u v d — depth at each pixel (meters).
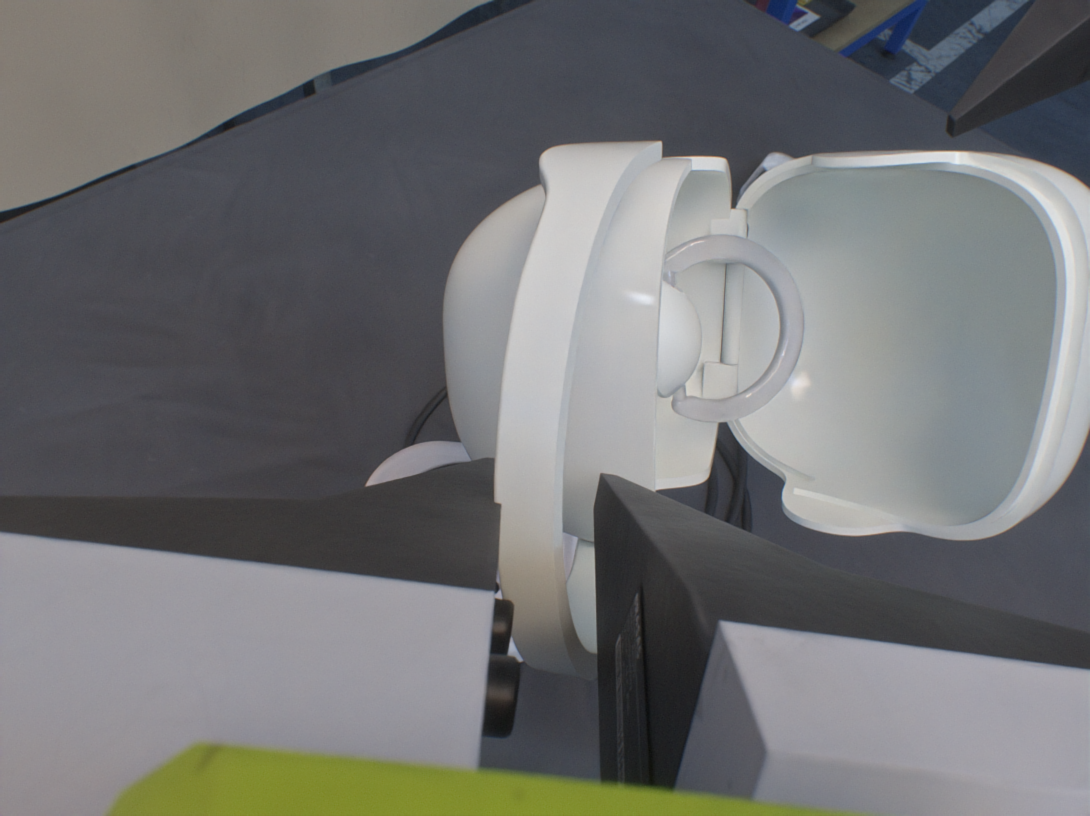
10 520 0.052
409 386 0.448
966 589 0.426
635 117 0.639
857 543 0.432
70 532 0.052
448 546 0.059
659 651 0.063
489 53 0.661
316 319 0.466
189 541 0.053
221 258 0.483
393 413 0.436
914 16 2.202
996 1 2.645
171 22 0.480
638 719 0.066
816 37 1.867
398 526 0.063
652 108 0.651
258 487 0.397
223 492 0.393
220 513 0.059
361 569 0.053
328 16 0.580
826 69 0.731
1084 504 0.473
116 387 0.419
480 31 0.679
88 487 0.384
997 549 0.444
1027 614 0.422
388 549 0.056
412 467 0.277
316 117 0.577
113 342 0.435
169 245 0.482
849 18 1.948
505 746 0.343
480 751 0.341
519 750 0.343
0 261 0.456
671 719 0.057
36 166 0.472
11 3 0.410
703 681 0.051
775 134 0.656
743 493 0.429
